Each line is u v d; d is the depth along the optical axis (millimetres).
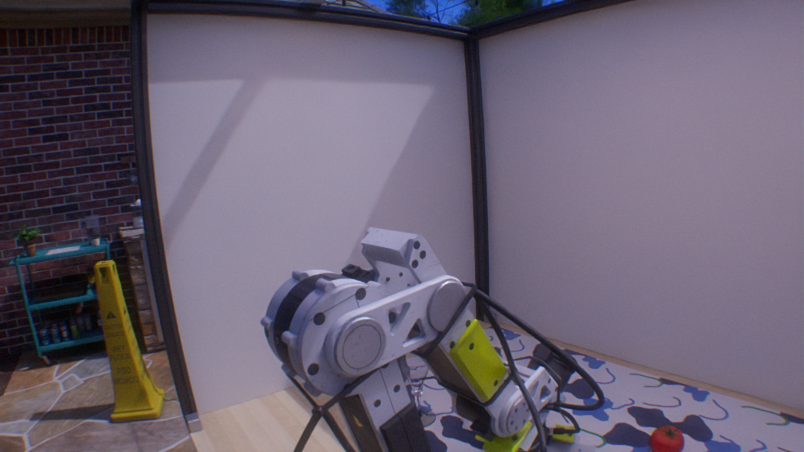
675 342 804
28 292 2991
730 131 663
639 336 876
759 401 644
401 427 328
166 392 2497
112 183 3392
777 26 562
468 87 1158
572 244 1000
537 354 517
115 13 2971
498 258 1203
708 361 742
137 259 2997
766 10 570
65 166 3127
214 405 834
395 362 324
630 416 699
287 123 881
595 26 854
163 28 713
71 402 2268
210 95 783
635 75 804
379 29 987
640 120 815
